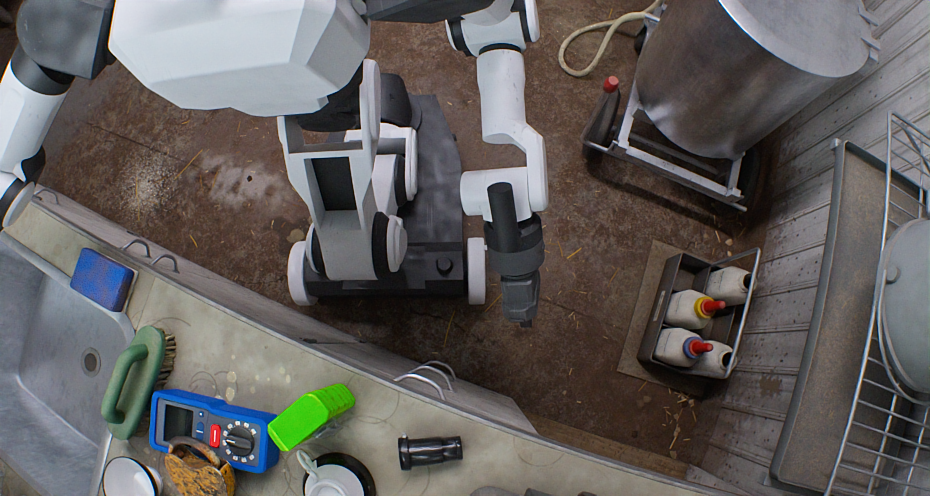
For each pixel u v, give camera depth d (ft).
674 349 4.077
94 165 5.354
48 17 1.158
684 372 4.321
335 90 1.626
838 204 2.169
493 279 5.032
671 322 4.453
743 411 3.875
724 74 3.040
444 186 4.641
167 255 3.041
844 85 3.682
